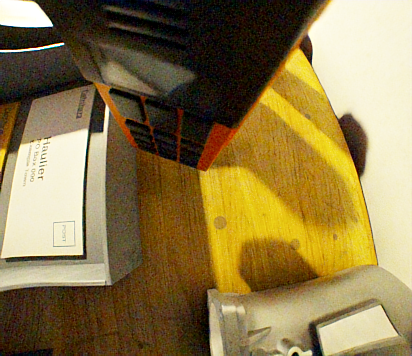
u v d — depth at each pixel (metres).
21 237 0.137
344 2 0.157
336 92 0.207
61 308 0.129
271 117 0.194
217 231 0.157
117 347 0.123
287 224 0.162
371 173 0.173
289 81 0.212
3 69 0.150
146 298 0.138
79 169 0.160
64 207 0.149
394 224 0.145
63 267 0.126
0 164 0.156
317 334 0.072
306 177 0.176
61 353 0.119
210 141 0.071
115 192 0.117
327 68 0.211
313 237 0.159
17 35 0.155
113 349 0.123
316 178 0.176
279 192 0.170
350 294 0.092
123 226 0.121
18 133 0.172
